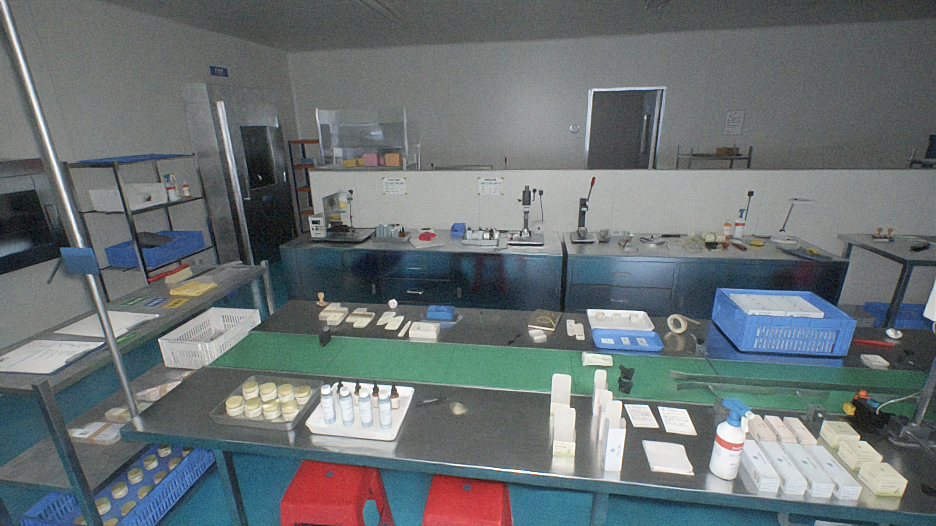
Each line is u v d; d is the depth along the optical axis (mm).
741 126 5665
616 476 1202
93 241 3569
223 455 1558
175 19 4242
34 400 2880
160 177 4197
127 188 3684
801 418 1410
